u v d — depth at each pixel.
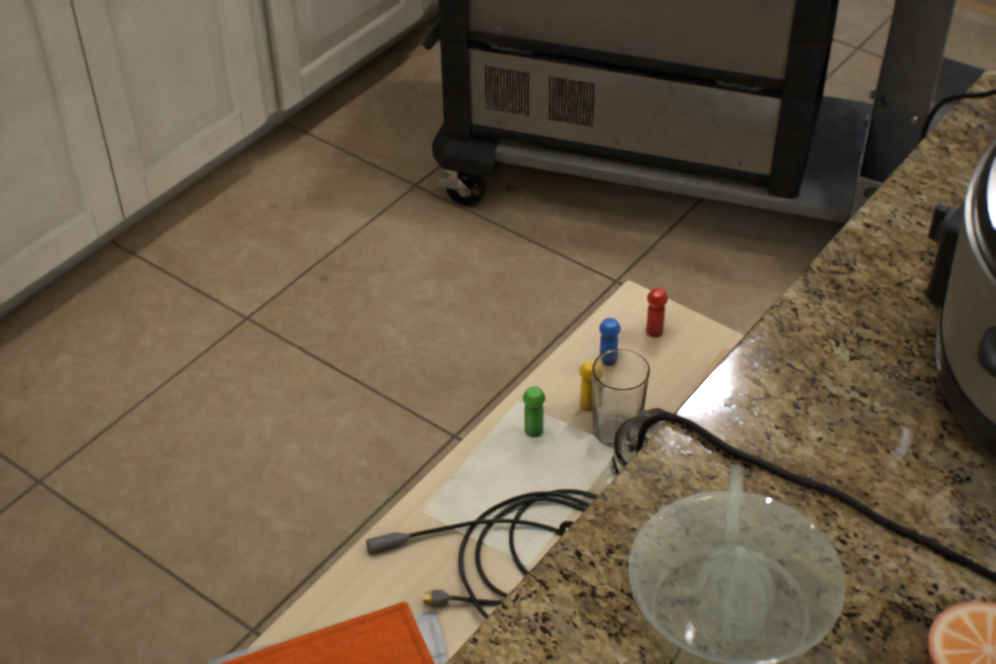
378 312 2.538
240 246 2.668
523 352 2.464
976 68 2.677
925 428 1.105
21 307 2.557
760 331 1.183
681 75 2.467
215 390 2.408
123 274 2.616
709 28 2.363
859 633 0.975
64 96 2.316
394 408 2.375
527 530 1.436
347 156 2.858
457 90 2.587
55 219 2.421
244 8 2.568
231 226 2.709
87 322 2.528
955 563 1.015
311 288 2.585
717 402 1.127
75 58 2.302
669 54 2.418
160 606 2.102
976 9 3.212
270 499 2.241
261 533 2.194
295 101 2.792
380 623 1.357
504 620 0.985
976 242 1.017
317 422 2.355
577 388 1.573
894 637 0.972
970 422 1.067
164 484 2.265
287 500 2.240
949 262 1.118
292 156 2.860
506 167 2.828
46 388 2.415
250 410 2.375
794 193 2.530
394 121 2.939
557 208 2.737
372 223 2.711
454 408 2.374
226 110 2.655
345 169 2.829
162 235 2.693
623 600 0.996
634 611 0.989
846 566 1.014
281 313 2.539
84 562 2.159
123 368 2.447
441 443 2.320
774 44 2.348
